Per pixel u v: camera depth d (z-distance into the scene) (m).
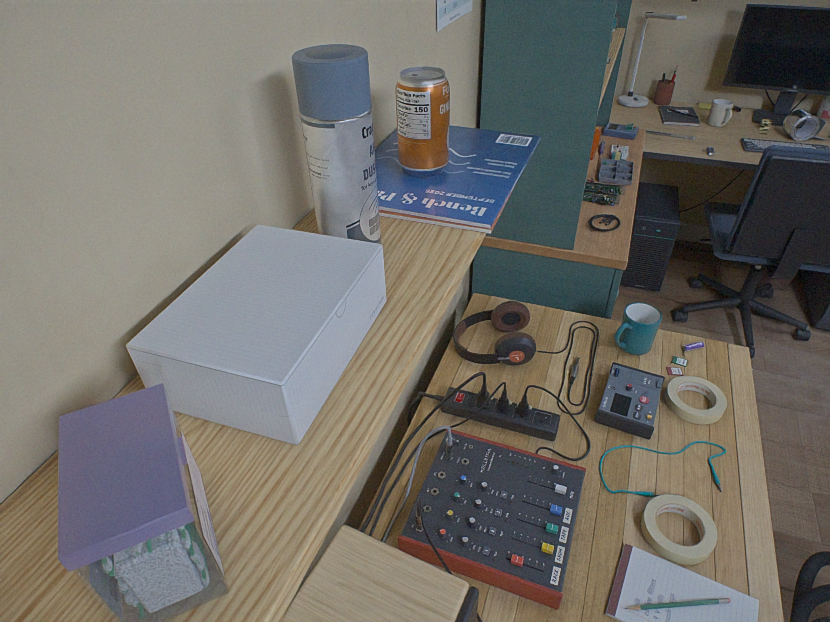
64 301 0.381
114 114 0.388
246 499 0.362
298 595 0.620
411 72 0.669
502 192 0.673
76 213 0.376
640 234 2.522
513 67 1.200
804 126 2.258
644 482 1.016
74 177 0.369
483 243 1.491
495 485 0.967
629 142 1.954
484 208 0.643
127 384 0.452
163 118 0.431
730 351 1.281
